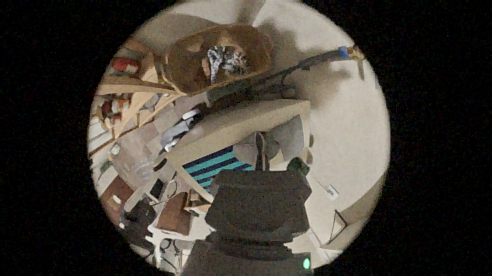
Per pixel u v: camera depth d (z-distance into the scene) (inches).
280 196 2.31
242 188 2.91
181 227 32.18
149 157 39.32
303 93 12.62
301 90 12.71
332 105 7.80
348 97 4.71
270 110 9.29
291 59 10.33
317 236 12.17
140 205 6.43
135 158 36.52
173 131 31.69
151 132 34.23
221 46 13.96
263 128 9.72
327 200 11.48
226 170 3.85
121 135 12.72
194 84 18.50
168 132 31.25
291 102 10.54
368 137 3.10
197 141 8.85
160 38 5.26
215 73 15.99
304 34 4.49
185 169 10.00
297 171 3.02
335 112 7.72
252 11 5.39
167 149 27.88
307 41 5.11
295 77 12.30
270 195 2.44
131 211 4.33
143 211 6.26
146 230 4.30
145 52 5.19
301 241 17.66
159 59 9.99
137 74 7.23
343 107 6.06
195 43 9.92
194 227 38.15
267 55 11.78
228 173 3.65
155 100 19.00
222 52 13.16
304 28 3.60
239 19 7.94
